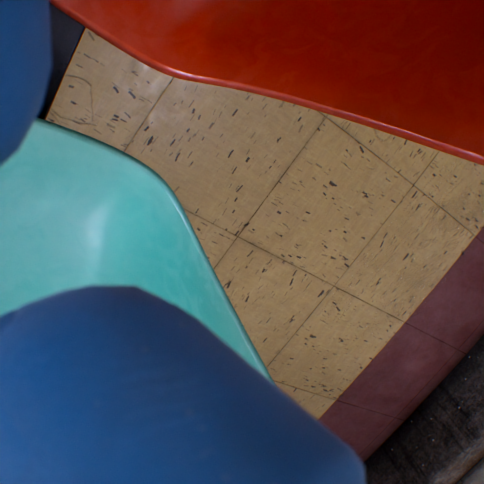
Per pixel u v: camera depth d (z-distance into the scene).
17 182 0.488
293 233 1.197
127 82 0.917
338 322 1.387
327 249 1.251
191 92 0.964
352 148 1.136
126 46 0.442
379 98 0.342
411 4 0.376
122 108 0.937
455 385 1.657
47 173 0.490
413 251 1.350
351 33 0.390
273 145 1.072
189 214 1.089
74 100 0.902
